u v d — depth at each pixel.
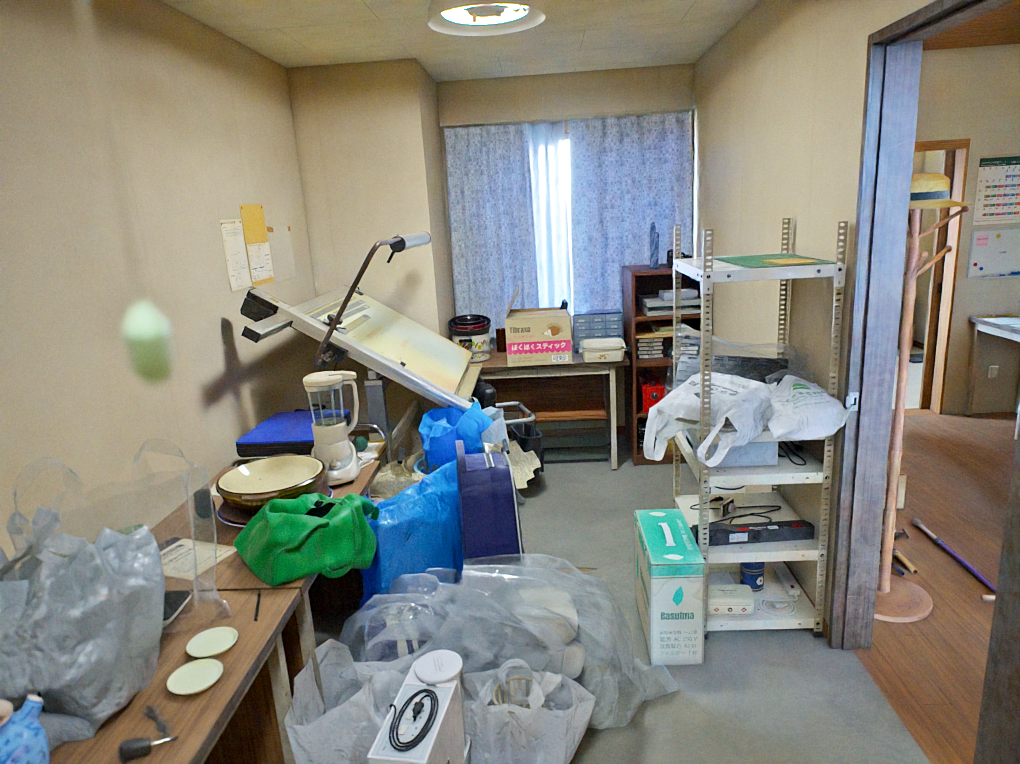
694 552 2.474
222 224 2.935
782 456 2.548
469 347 4.283
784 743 2.123
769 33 2.937
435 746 1.652
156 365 0.299
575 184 4.437
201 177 2.774
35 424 1.822
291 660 1.981
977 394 4.962
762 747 2.113
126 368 2.225
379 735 1.669
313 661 1.965
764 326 3.186
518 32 3.318
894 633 2.609
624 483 4.138
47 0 1.940
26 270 1.815
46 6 1.935
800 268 2.275
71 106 2.020
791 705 2.278
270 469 2.387
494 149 4.411
